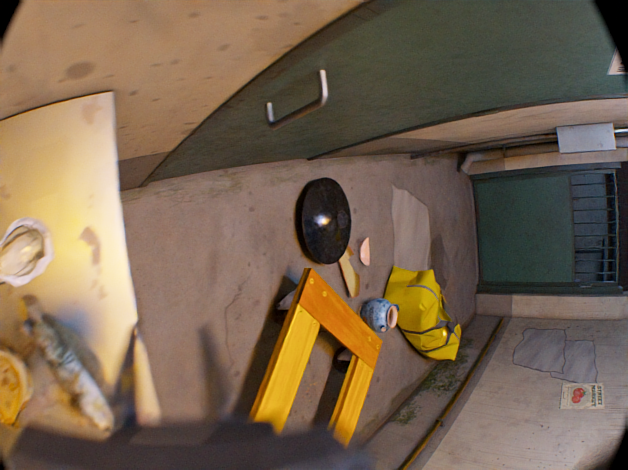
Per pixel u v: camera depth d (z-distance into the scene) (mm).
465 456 1625
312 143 1273
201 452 70
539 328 2636
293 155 1506
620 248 4938
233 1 258
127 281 356
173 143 712
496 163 3011
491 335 2829
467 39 413
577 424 1326
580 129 1251
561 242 2604
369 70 546
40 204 274
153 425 81
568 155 2317
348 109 822
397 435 2034
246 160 1333
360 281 2023
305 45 384
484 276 3431
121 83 332
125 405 85
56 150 286
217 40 324
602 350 1775
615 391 1294
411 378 2459
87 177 318
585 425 1268
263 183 1560
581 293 2429
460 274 3122
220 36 318
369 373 1710
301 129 968
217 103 539
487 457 1534
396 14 344
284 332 1366
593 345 1914
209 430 86
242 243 1483
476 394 2150
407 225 2398
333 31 356
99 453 57
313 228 1629
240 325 1469
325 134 1130
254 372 1512
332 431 87
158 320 1210
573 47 357
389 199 2245
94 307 324
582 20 256
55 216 289
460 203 3150
